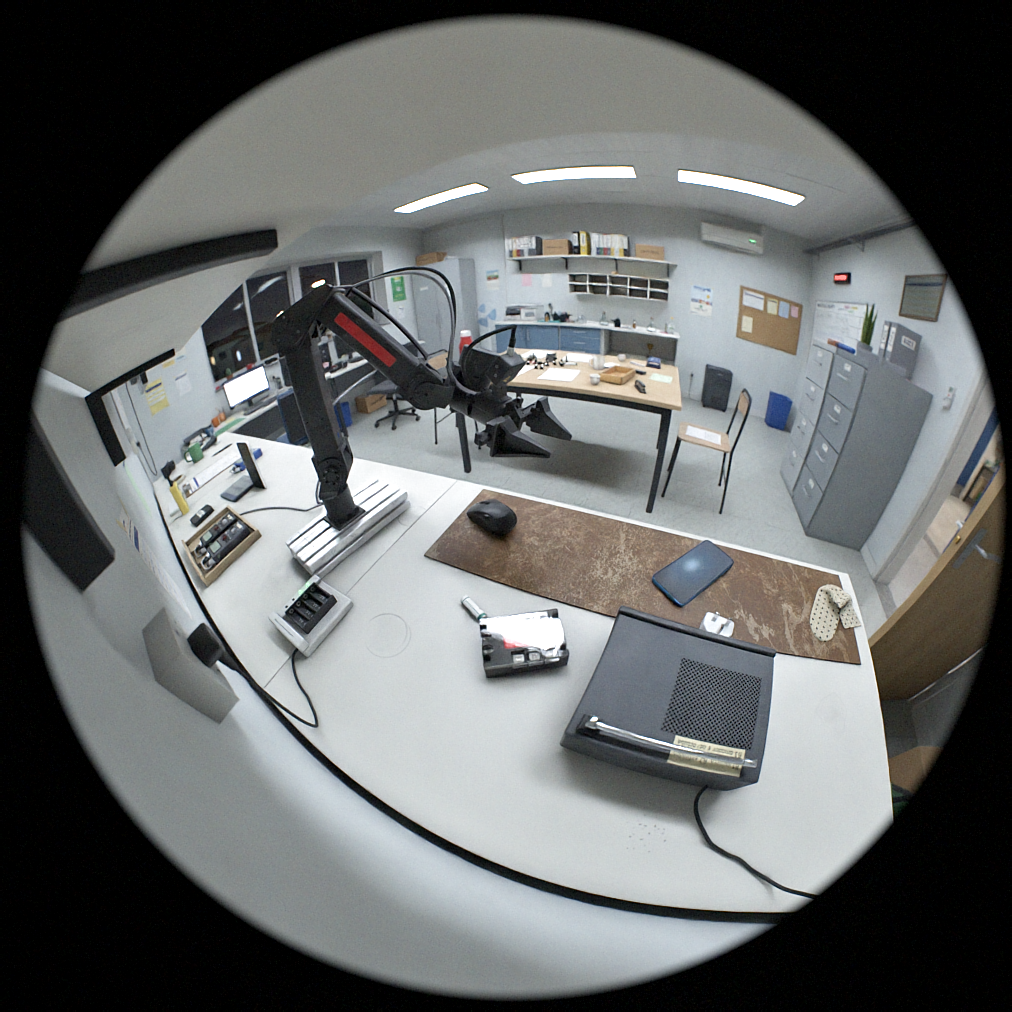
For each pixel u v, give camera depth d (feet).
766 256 7.369
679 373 12.548
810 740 0.707
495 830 0.713
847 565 4.605
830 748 0.629
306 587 1.533
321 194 0.357
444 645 1.376
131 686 0.222
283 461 3.064
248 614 1.439
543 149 4.719
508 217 11.009
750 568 1.558
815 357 5.161
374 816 0.693
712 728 0.746
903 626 1.491
